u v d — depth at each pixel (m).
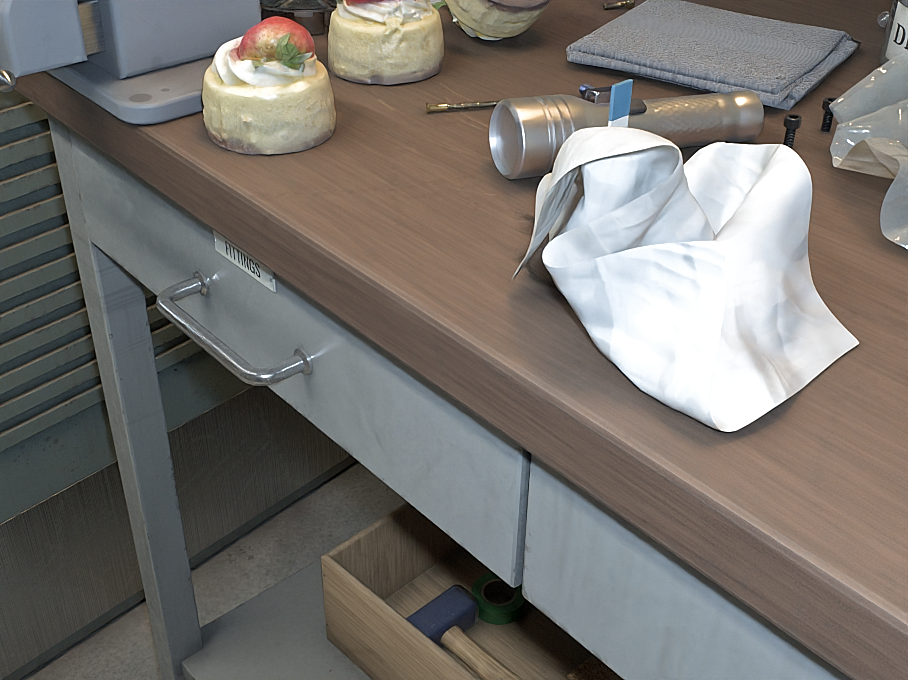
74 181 0.883
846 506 0.405
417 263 0.546
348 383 0.647
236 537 1.630
